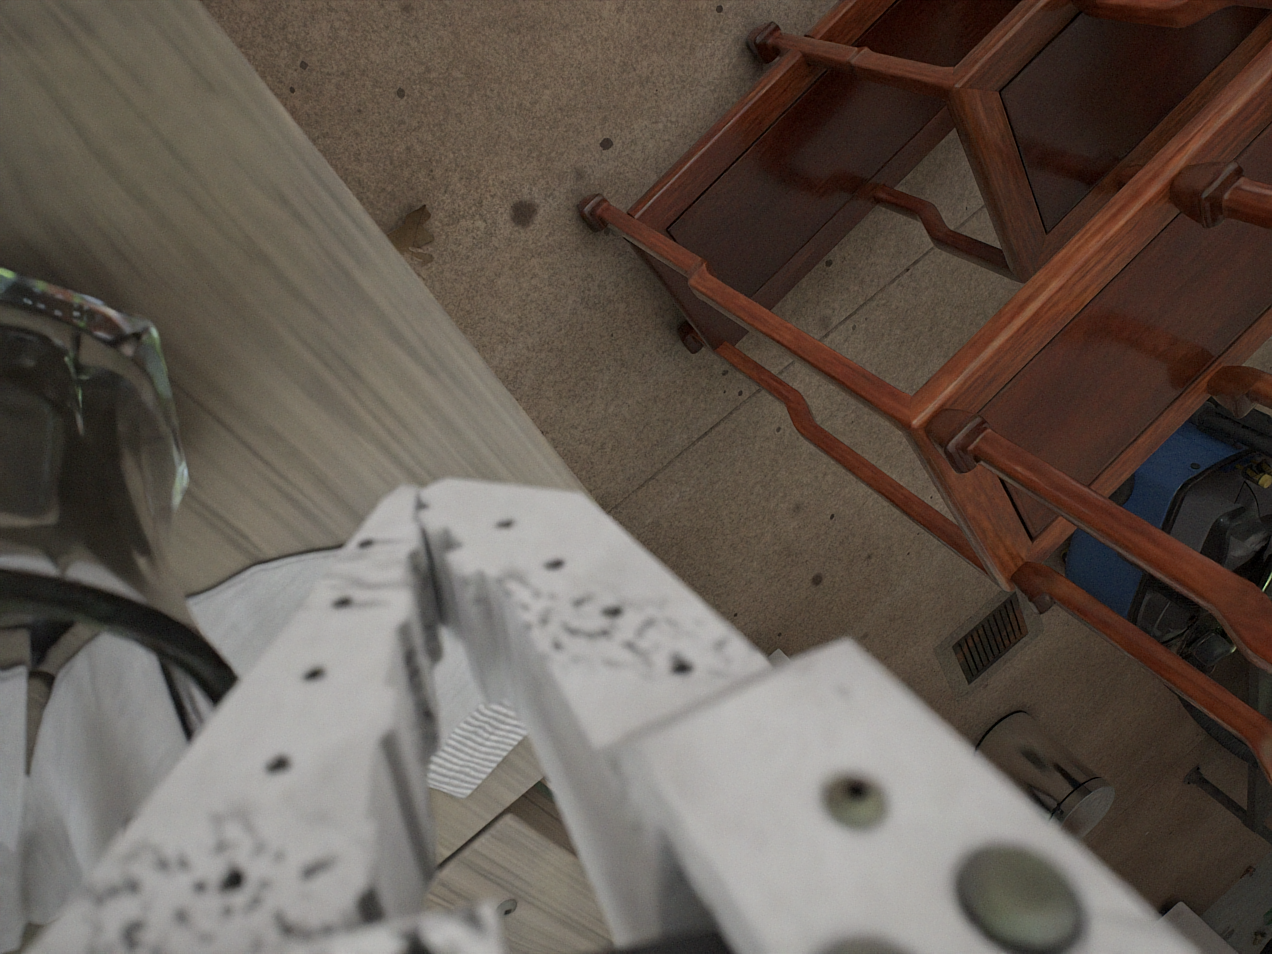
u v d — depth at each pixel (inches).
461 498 4.02
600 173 44.67
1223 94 26.80
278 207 6.96
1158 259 28.13
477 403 8.60
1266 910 211.39
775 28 43.73
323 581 3.54
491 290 44.93
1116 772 119.74
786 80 42.38
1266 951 232.19
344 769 2.69
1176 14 30.73
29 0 5.70
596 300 48.02
